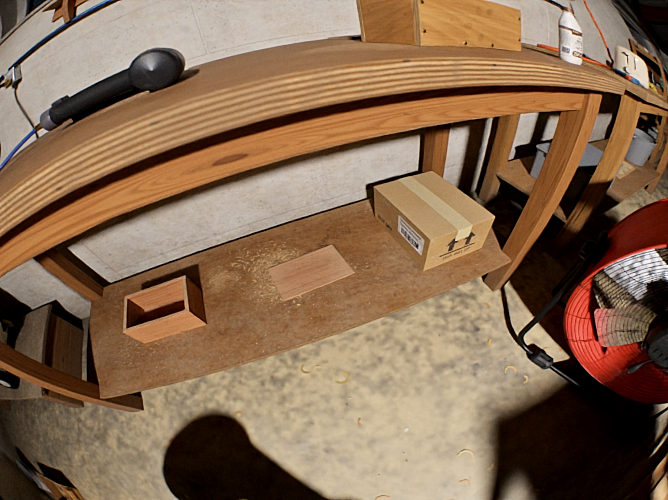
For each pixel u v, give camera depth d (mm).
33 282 802
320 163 943
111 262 919
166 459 632
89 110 340
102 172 176
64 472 456
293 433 702
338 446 663
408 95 274
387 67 192
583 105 360
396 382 784
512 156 1260
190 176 265
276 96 186
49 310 834
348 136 295
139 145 175
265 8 480
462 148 1106
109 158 171
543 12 572
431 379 774
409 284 786
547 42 724
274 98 187
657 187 1260
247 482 587
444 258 797
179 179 262
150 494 512
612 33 582
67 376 525
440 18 248
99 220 256
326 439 681
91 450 610
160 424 727
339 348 890
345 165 986
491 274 924
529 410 638
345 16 556
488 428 631
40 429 613
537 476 462
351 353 872
